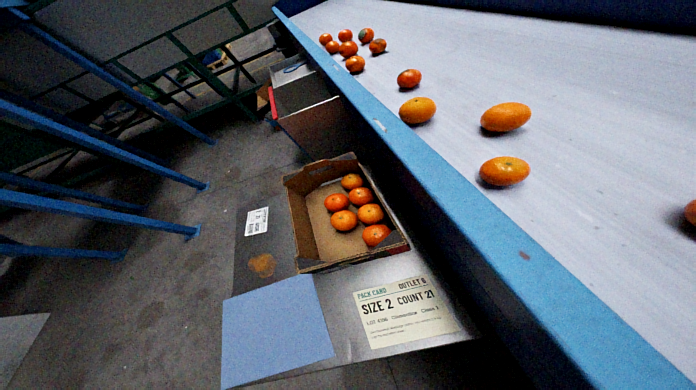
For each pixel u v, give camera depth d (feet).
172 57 5.995
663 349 0.513
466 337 0.982
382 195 1.633
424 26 2.274
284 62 3.013
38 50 5.219
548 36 1.462
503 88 1.273
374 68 2.004
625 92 0.994
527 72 1.296
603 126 0.922
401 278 1.225
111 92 6.445
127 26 5.196
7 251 4.327
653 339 0.527
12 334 4.806
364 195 1.488
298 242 1.278
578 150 0.889
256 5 5.401
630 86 1.006
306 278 1.394
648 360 0.315
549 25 1.544
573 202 0.773
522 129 1.044
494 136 1.070
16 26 4.554
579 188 0.796
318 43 3.138
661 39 1.130
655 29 1.196
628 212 0.704
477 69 1.478
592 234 0.697
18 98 5.797
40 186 5.266
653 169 0.760
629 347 0.327
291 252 1.565
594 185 0.787
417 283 1.177
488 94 1.281
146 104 6.672
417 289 1.159
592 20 1.411
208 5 5.189
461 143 1.108
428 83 1.559
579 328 0.356
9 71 5.451
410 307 1.117
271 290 1.417
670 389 0.294
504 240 0.472
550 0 1.557
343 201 1.534
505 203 0.846
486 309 0.858
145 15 5.094
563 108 1.047
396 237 1.051
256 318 1.331
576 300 0.378
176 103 12.150
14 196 3.137
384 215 1.391
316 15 4.556
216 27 5.616
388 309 1.142
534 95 1.160
